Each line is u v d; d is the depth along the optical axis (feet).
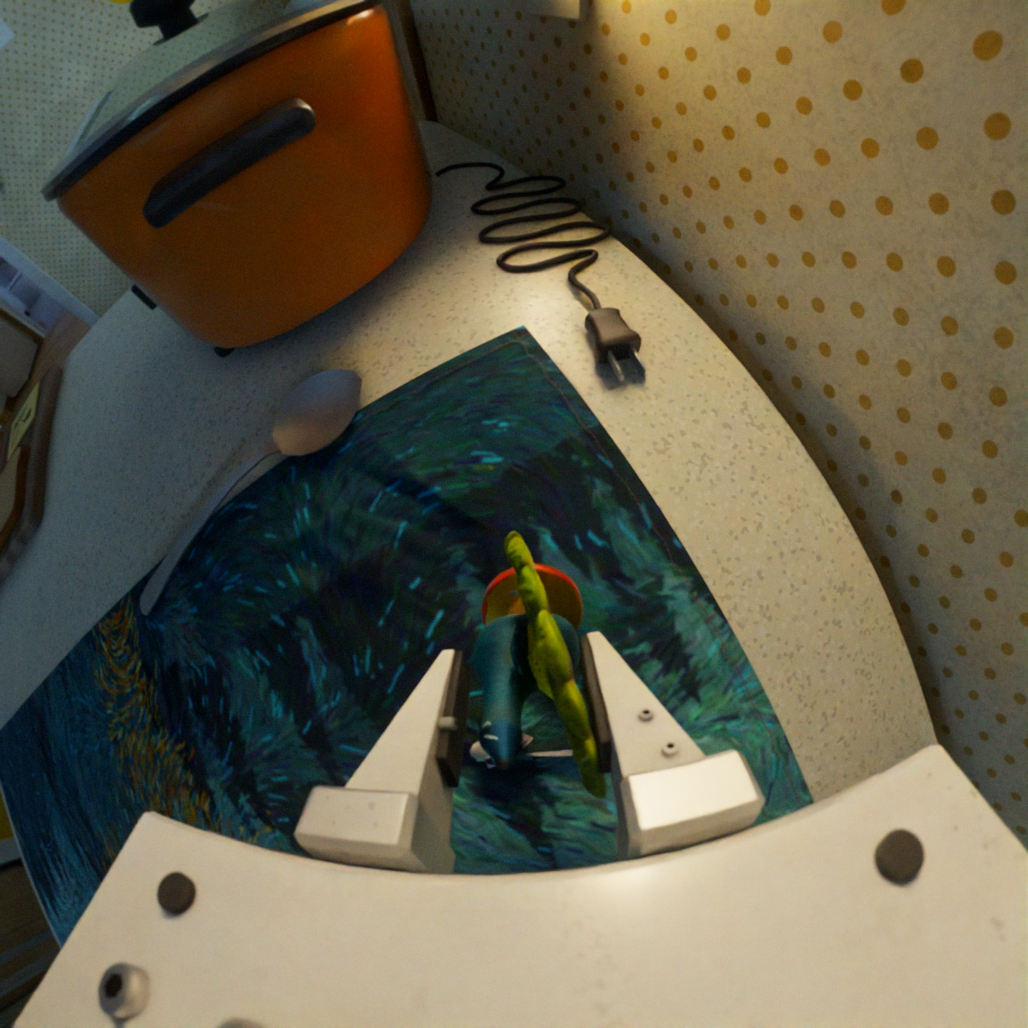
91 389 0.870
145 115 0.192
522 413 0.669
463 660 0.310
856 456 0.600
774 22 0.185
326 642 0.606
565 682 0.228
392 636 0.601
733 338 0.768
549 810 0.522
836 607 0.553
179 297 0.523
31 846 0.486
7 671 0.654
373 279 0.789
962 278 0.236
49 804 0.532
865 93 0.181
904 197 0.241
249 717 0.583
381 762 0.202
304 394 0.701
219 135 0.283
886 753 0.473
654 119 0.500
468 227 0.809
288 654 0.605
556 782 0.532
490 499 0.639
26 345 5.039
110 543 0.702
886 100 0.167
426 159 0.672
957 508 0.402
